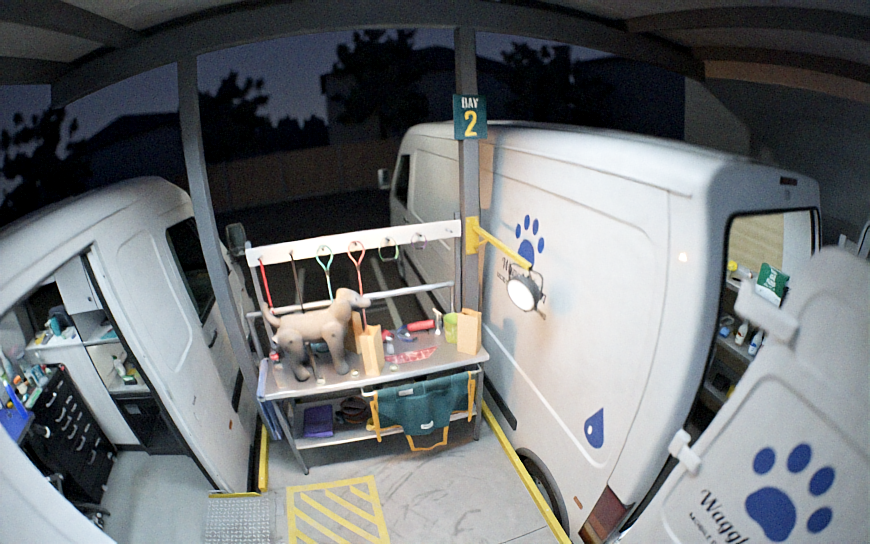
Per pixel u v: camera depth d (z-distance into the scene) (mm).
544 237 1831
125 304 1329
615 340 1342
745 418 720
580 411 1573
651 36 2171
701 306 937
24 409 1010
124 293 1339
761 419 659
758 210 987
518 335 2160
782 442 567
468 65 1772
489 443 2399
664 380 1065
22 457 385
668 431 1038
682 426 1063
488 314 2591
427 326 2313
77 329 1548
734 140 2118
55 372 1495
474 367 2618
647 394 1139
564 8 1916
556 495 1768
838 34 500
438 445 2412
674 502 975
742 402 734
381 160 13610
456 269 2304
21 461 374
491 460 2255
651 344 1138
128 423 1899
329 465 2238
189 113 1461
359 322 2112
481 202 2555
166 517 1596
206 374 2107
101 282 1208
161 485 1833
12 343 1286
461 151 2001
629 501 1194
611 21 2001
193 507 1737
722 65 1964
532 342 1994
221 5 1377
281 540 1645
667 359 1059
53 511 405
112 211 1308
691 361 970
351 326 2069
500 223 2297
